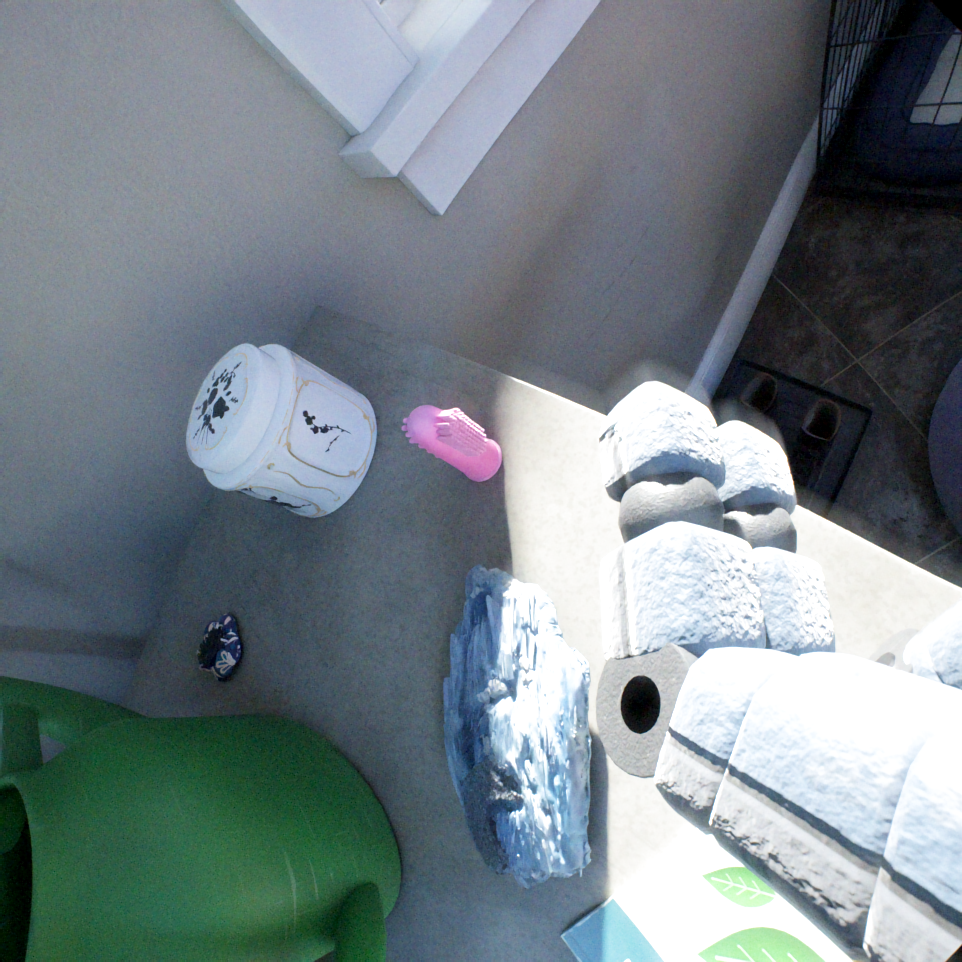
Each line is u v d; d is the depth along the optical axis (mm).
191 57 223
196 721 196
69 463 278
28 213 207
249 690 266
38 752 182
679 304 786
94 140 212
